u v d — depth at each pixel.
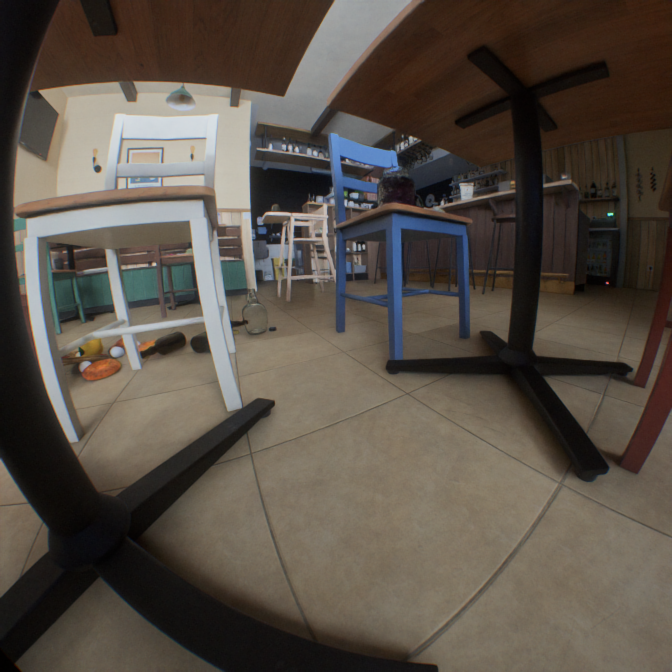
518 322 0.529
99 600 0.079
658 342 0.405
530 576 0.155
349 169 4.344
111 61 0.190
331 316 1.364
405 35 0.294
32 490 0.073
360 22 1.544
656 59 0.193
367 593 0.158
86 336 0.370
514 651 0.093
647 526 0.157
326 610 0.141
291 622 0.126
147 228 0.365
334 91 0.466
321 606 0.144
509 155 0.764
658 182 2.330
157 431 0.356
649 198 2.503
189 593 0.109
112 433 0.320
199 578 0.146
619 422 0.348
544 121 0.502
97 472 0.228
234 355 0.764
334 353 0.783
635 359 0.598
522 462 0.308
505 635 0.108
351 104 0.504
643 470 0.234
